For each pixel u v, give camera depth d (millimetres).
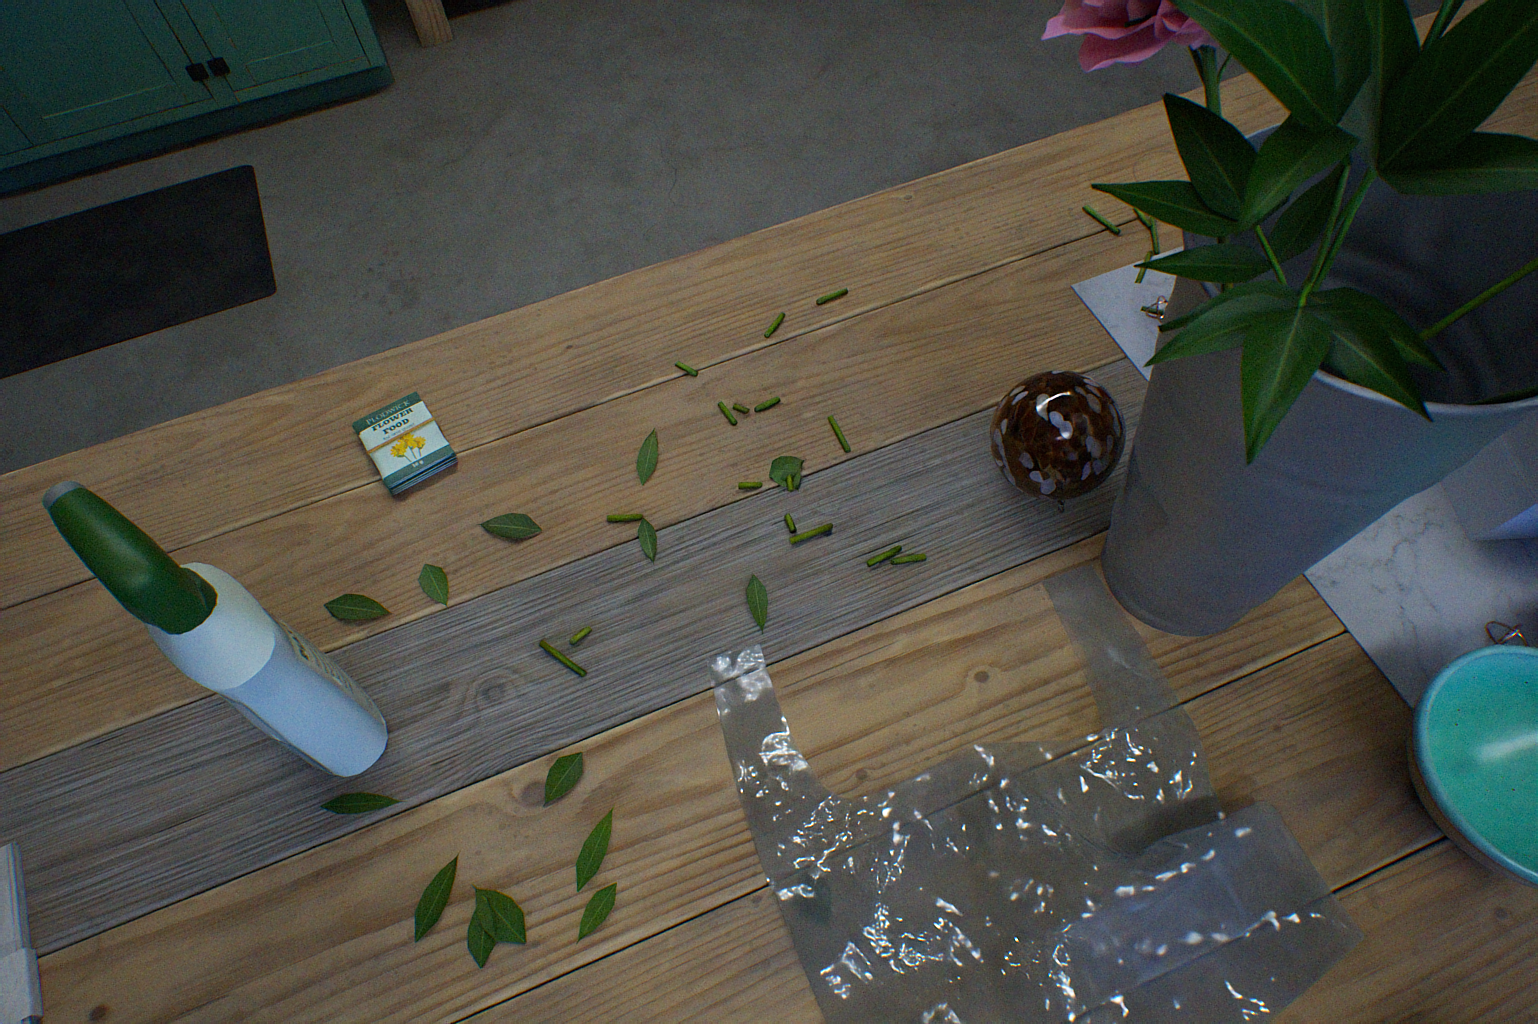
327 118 2530
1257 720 673
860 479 794
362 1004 607
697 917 625
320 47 2383
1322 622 709
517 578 762
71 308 2195
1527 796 626
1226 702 681
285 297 2195
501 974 612
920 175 2303
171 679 730
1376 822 634
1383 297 568
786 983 602
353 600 754
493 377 870
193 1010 610
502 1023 598
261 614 557
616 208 2295
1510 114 986
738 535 772
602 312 905
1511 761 637
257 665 542
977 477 789
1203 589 633
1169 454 558
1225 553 581
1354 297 355
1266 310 356
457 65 2624
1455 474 739
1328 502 497
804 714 692
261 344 2123
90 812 680
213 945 630
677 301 908
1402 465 458
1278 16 285
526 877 642
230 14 2255
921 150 2350
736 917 623
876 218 953
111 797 685
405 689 717
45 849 668
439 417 849
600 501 795
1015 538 758
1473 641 693
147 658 741
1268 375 335
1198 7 279
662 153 2391
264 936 631
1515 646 612
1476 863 618
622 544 774
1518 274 478
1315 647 699
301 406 863
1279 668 692
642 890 635
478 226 2286
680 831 653
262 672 545
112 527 483
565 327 897
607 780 674
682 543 770
